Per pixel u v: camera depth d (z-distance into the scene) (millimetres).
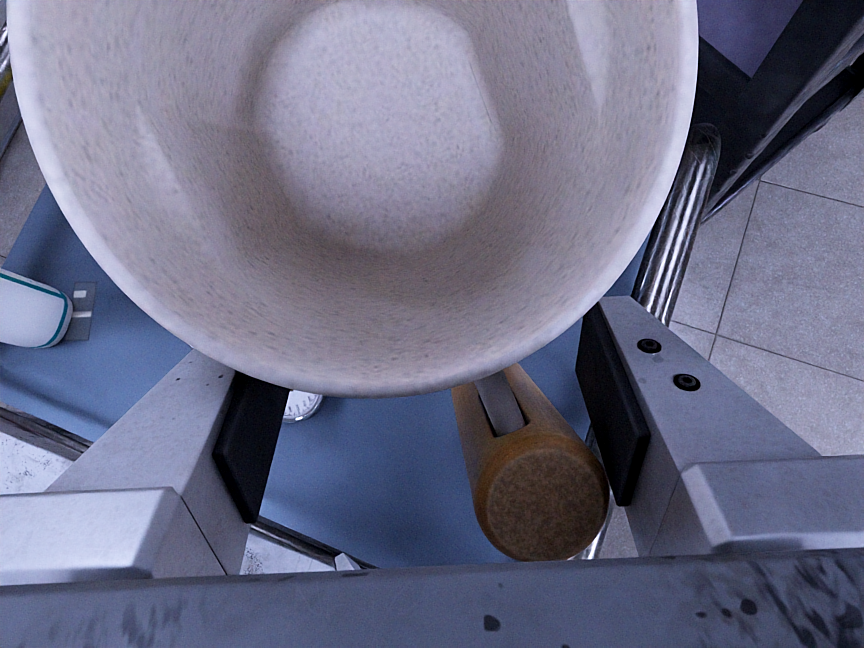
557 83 113
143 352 528
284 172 162
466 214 169
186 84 112
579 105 107
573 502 87
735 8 676
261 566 632
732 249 1280
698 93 1167
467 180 168
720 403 76
